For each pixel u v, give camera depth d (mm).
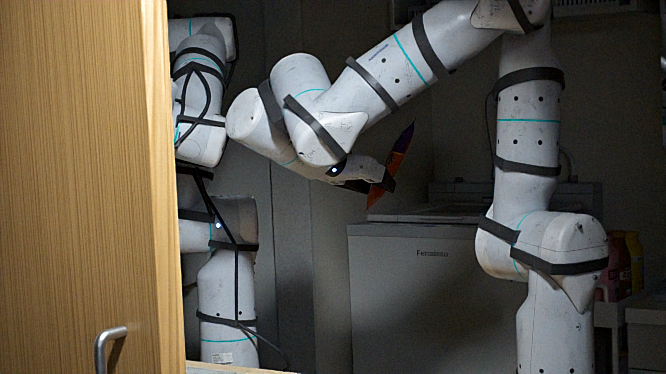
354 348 3419
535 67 1844
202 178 2436
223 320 2427
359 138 3520
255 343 2479
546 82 1851
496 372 3167
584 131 3615
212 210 2421
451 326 3231
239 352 2442
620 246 3273
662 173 3490
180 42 2425
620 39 3525
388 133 3665
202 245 2427
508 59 1871
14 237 1466
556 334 1801
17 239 1464
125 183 1352
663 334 3042
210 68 2257
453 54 1832
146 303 1350
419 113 3834
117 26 1337
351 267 3399
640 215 3539
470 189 3724
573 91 3623
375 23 3594
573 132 3635
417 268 3275
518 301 3111
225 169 3521
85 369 1416
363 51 3536
